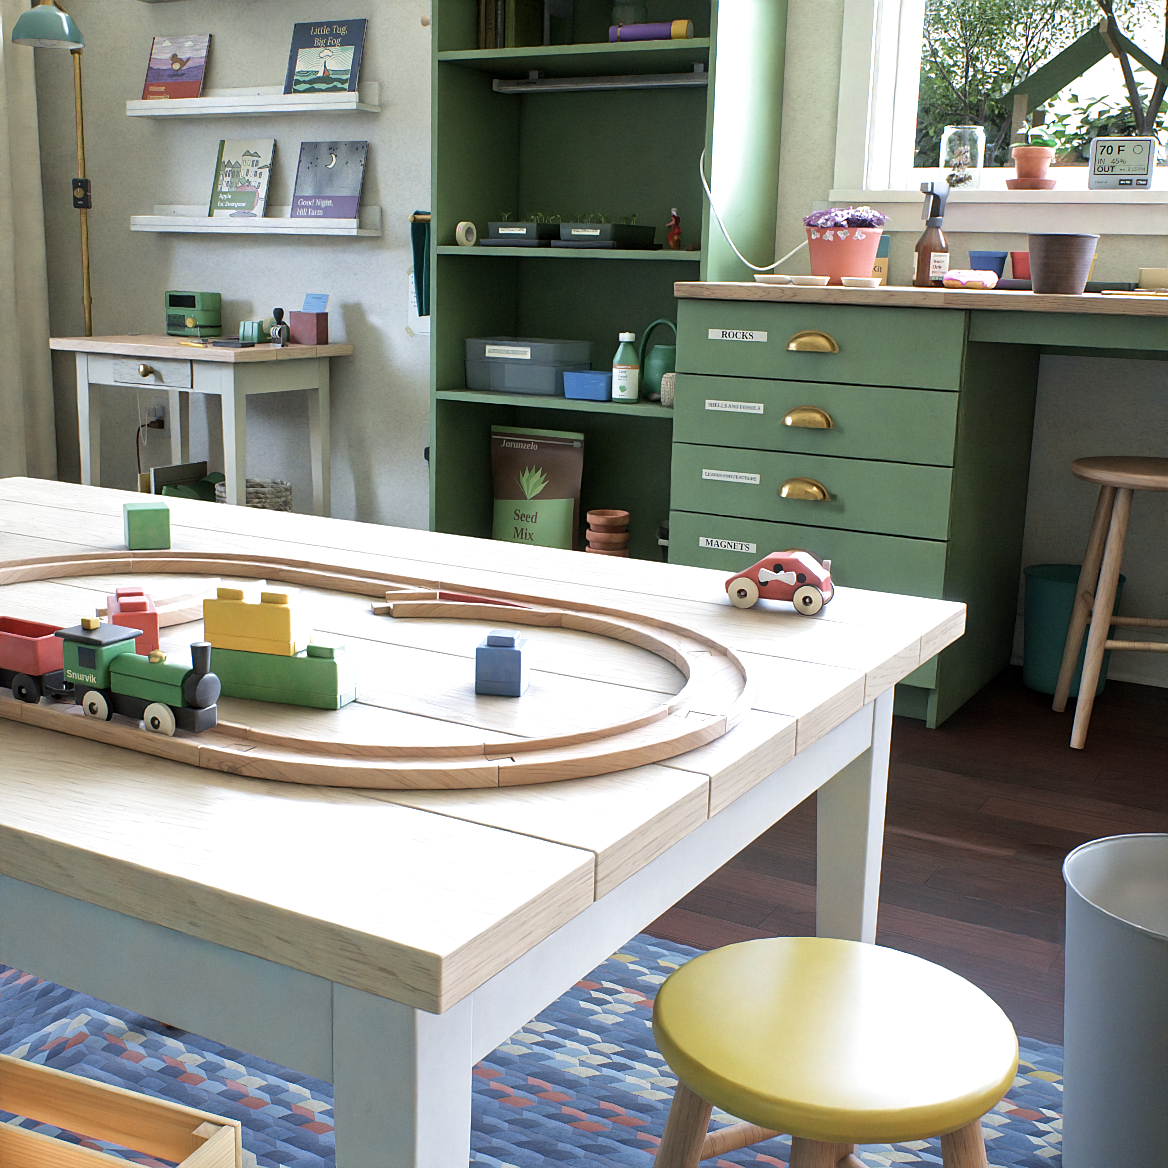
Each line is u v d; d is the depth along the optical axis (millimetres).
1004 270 3128
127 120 4258
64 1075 1278
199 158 4151
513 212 3648
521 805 786
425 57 3734
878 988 1113
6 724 896
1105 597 2622
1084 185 3126
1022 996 1751
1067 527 3156
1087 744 2700
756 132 3195
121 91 4250
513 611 1180
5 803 769
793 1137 993
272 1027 737
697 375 2860
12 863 741
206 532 1527
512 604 1191
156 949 769
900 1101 960
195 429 4334
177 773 820
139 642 1050
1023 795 2427
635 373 3264
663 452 3585
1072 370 3095
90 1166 1282
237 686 960
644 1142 1430
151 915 697
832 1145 986
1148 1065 1254
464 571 1371
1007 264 3123
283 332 3772
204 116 4067
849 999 1096
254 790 798
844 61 3203
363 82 3822
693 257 3083
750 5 3088
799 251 3341
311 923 647
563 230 3295
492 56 3234
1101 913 1262
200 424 4321
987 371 2764
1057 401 3121
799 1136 959
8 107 4115
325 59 3842
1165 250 2968
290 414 4149
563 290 3644
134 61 4207
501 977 756
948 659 2784
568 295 3639
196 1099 1482
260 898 664
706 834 969
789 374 2767
